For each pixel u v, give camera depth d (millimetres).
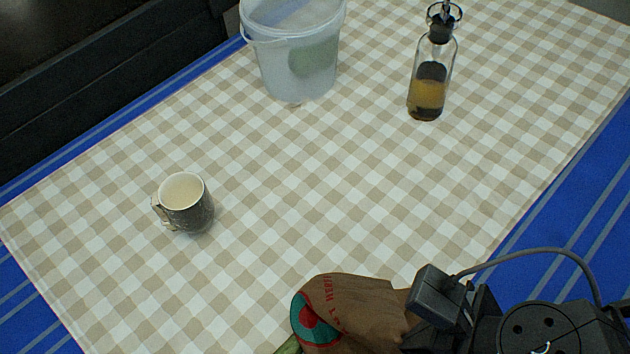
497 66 984
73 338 694
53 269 761
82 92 1039
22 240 796
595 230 752
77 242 788
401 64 1003
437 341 437
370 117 918
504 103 921
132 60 1093
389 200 804
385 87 965
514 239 750
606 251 730
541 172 821
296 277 731
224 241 774
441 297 405
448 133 882
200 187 766
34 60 968
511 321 342
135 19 1046
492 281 711
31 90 954
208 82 1002
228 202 819
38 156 1043
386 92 956
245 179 846
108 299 726
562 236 749
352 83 977
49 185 862
